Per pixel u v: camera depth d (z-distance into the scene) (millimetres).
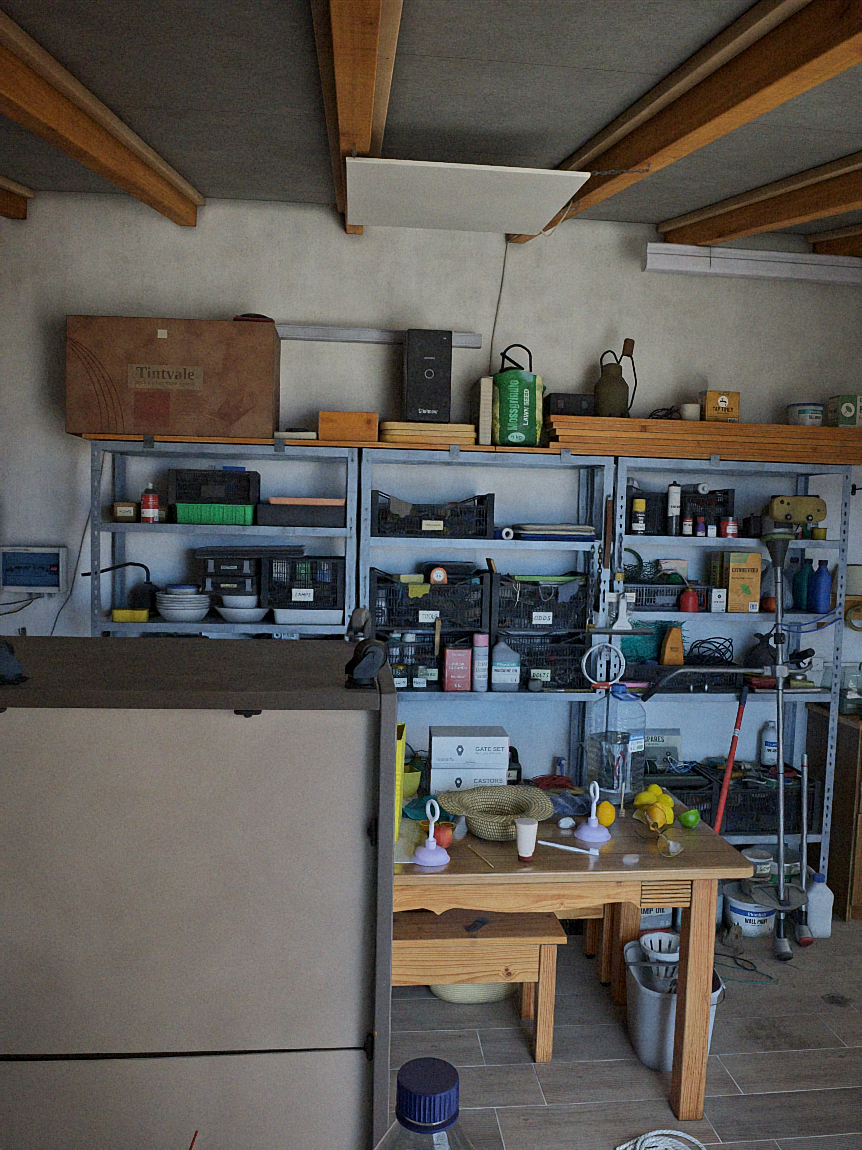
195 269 3671
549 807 2567
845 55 1217
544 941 2658
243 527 3376
